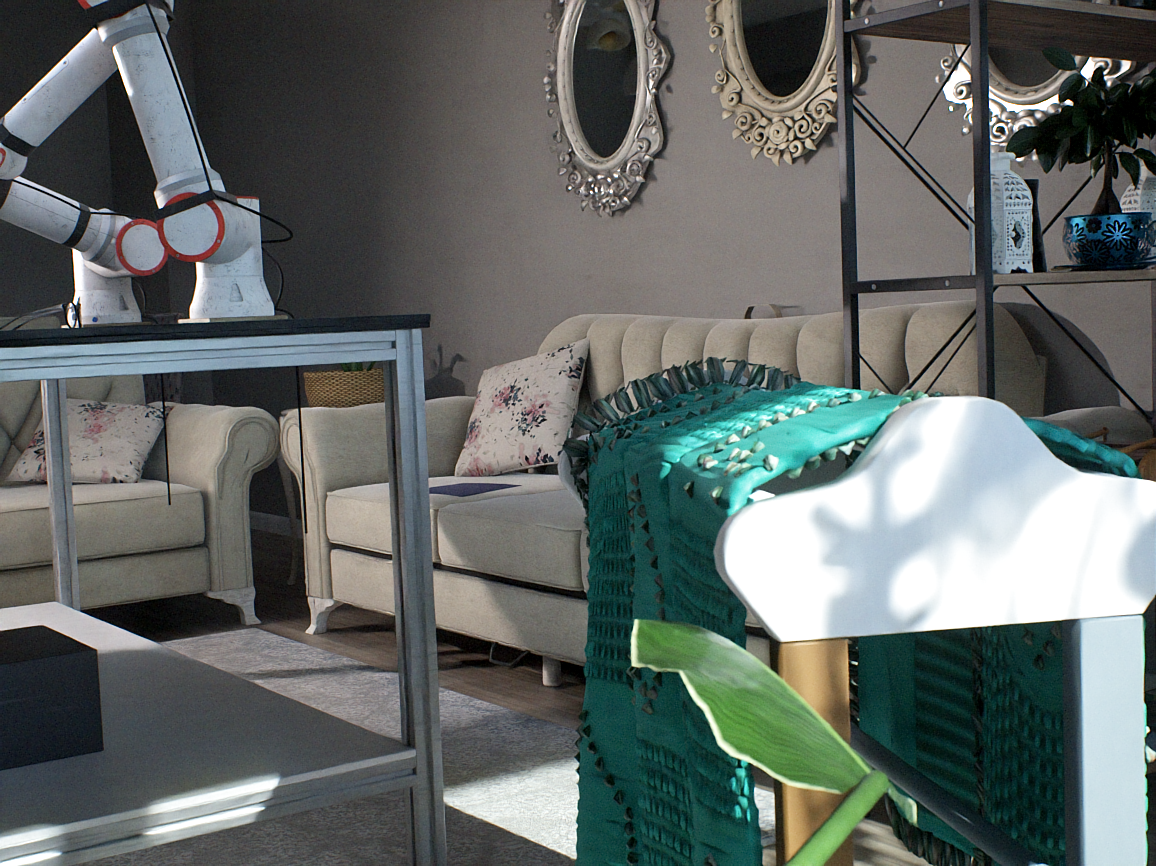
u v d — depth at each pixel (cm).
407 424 247.3
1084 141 273.9
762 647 309.9
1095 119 275.7
